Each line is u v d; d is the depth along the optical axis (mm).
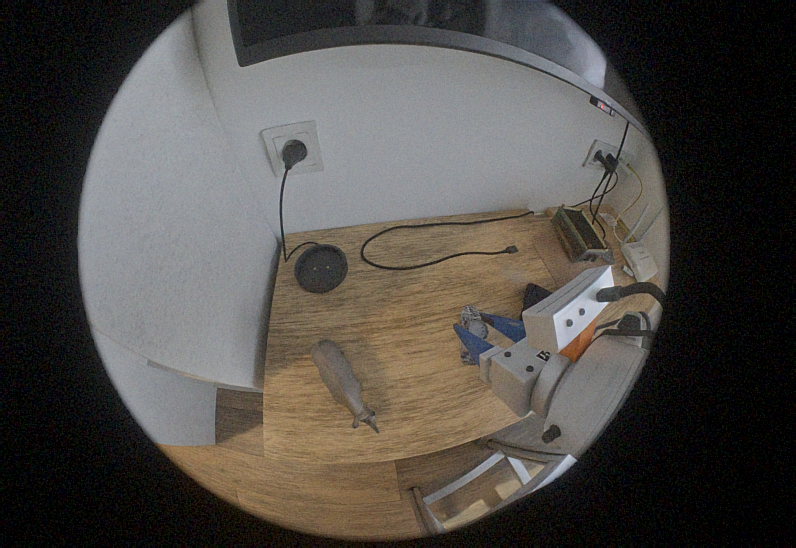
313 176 332
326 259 368
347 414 214
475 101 258
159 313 121
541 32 97
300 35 107
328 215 402
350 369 216
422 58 210
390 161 329
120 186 86
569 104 244
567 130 288
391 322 295
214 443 490
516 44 113
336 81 225
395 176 353
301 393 230
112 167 74
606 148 301
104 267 70
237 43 98
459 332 232
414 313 303
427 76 230
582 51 95
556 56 112
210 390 626
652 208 283
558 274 323
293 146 281
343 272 336
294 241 407
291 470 482
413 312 304
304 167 307
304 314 306
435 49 201
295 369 251
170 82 118
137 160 102
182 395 464
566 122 274
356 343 276
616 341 73
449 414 207
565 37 91
